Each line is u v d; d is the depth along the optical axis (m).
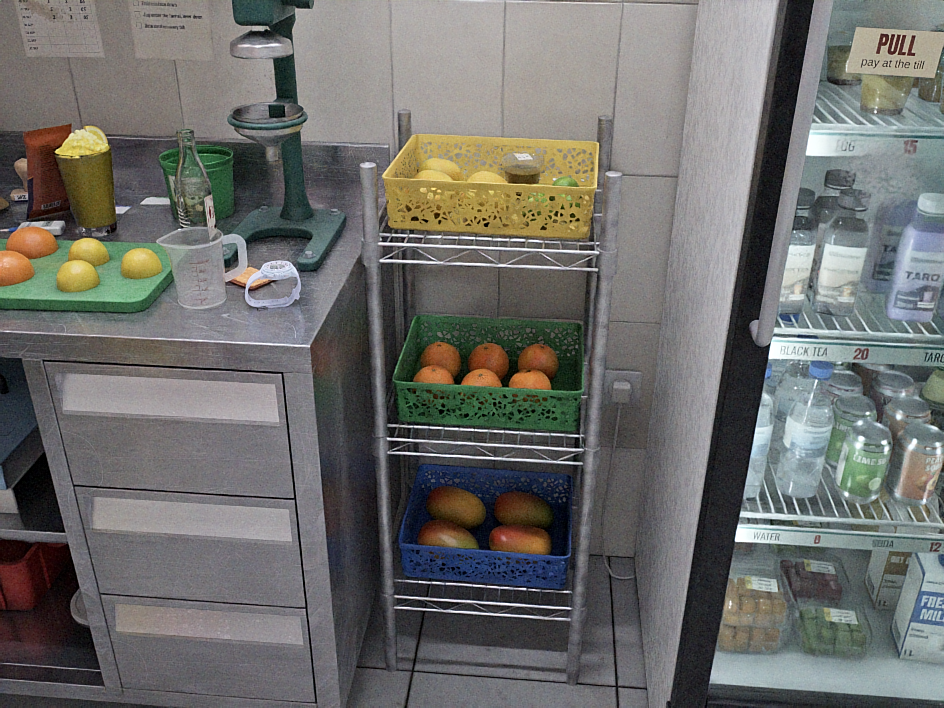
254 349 1.187
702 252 1.334
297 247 1.483
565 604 1.962
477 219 1.387
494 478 1.920
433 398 1.544
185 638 1.449
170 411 1.250
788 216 0.966
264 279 1.351
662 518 1.612
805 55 0.896
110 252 1.408
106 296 1.264
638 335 1.832
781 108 0.964
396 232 1.775
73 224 1.568
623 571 2.057
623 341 1.842
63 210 1.621
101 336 1.198
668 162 1.664
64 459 1.301
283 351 1.184
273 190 1.718
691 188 1.469
